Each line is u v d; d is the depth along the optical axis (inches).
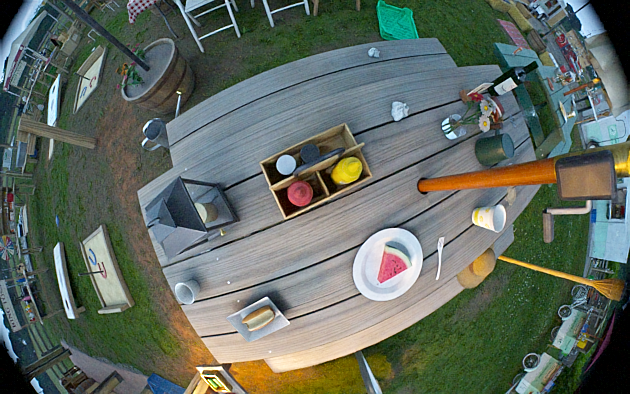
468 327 48.19
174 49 35.17
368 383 28.17
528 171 6.19
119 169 50.70
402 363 47.95
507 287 48.60
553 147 29.63
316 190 20.13
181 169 20.48
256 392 47.50
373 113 20.68
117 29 54.37
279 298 19.94
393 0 52.90
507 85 16.30
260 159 20.49
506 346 46.72
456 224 20.19
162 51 36.66
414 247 19.52
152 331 48.35
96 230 48.06
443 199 20.87
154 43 35.62
